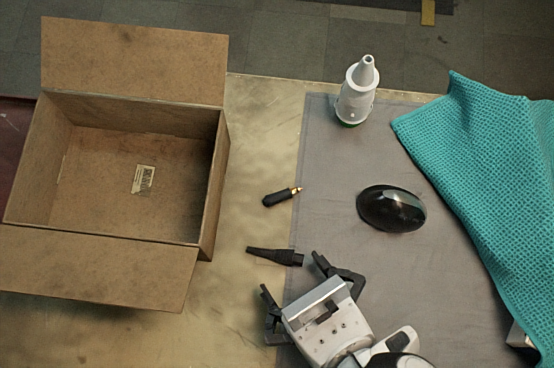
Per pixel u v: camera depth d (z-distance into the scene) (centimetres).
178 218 83.2
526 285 74.2
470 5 204.2
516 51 197.6
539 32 200.1
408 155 86.5
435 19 202.3
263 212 83.8
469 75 194.6
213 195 75.2
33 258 66.0
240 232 82.8
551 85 193.0
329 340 67.0
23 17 204.1
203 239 70.8
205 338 77.8
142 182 85.1
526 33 200.0
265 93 90.4
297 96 90.2
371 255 81.3
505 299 76.1
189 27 202.1
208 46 73.5
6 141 104.3
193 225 82.8
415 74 194.9
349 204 84.0
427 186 84.7
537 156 75.3
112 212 83.6
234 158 86.7
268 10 204.2
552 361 75.7
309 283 80.1
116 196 84.4
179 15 203.8
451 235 82.2
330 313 68.1
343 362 64.3
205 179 85.2
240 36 200.6
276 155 86.8
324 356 66.0
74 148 87.1
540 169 74.8
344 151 86.8
